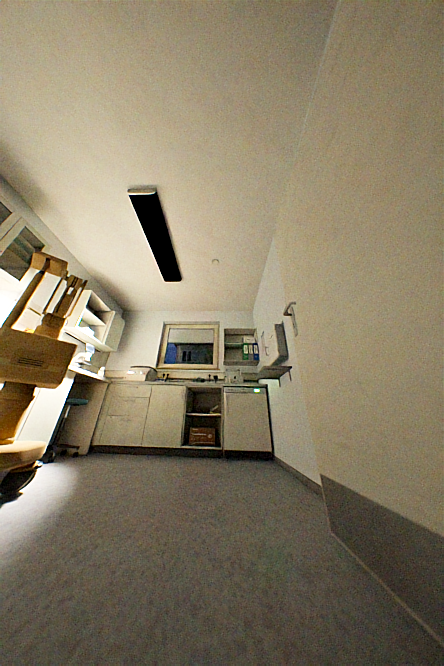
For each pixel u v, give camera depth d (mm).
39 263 1327
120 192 1833
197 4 995
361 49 596
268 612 418
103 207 1969
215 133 1439
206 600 441
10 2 1004
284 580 504
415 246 419
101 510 853
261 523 785
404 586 429
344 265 661
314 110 901
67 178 1738
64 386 1787
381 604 445
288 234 1227
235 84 1227
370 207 549
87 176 1719
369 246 550
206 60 1148
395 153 472
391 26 490
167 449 2203
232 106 1313
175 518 803
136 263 2666
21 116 1386
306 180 975
